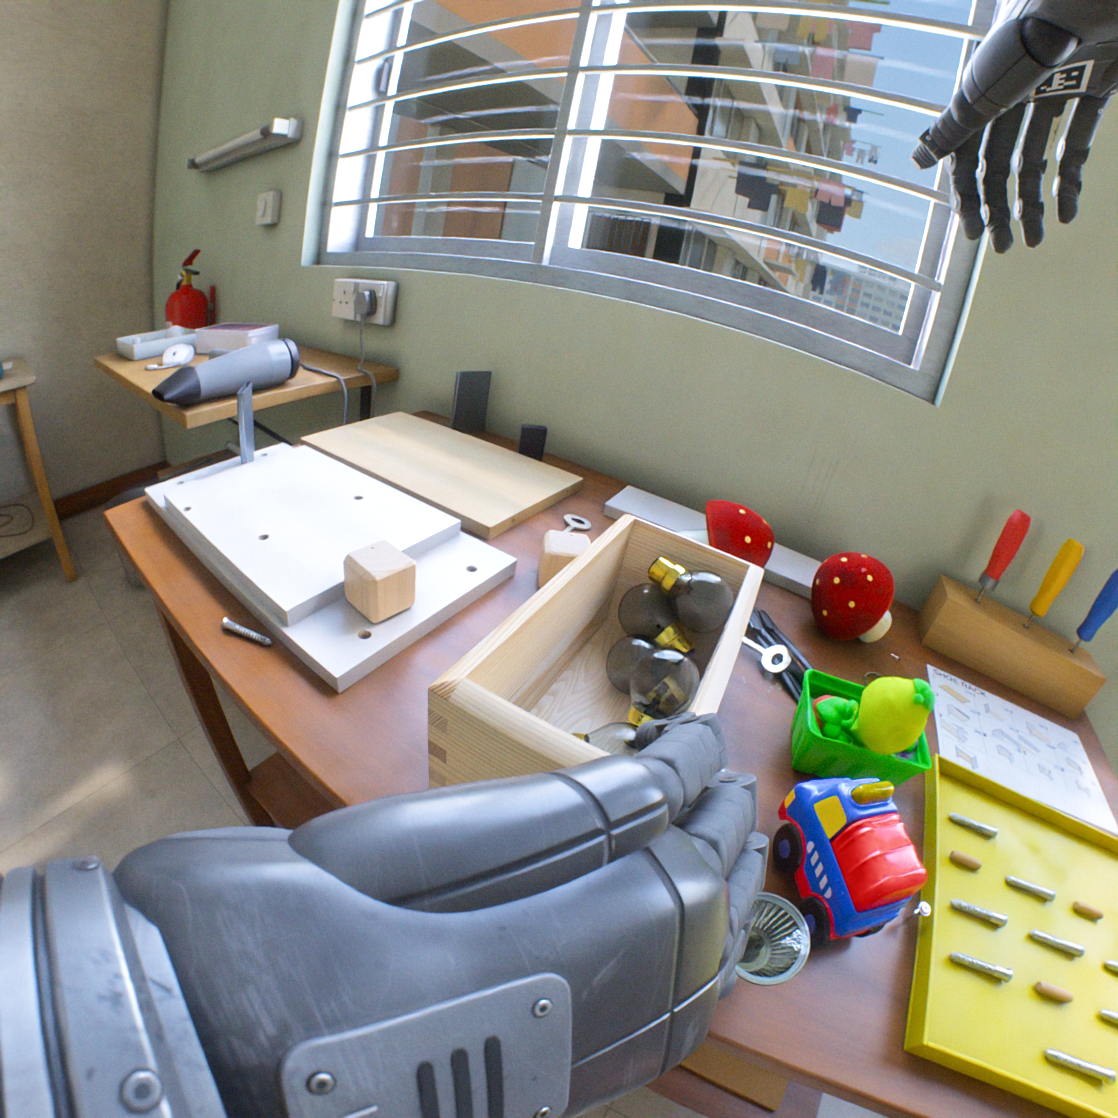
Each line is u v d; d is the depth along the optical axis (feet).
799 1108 1.283
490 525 1.783
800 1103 1.303
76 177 3.383
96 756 2.708
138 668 3.559
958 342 1.507
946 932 0.679
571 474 2.312
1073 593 1.489
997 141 0.482
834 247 1.745
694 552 1.255
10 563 4.061
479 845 0.206
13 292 3.395
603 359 2.378
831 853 0.712
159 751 2.977
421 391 3.059
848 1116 1.516
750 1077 1.417
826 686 1.182
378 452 2.192
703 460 2.312
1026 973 0.564
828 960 0.667
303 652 1.124
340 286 2.951
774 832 0.935
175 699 3.434
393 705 1.100
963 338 1.473
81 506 5.284
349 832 0.195
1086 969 0.539
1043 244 1.131
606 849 0.233
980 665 1.546
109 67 2.958
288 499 1.601
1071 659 1.314
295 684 1.080
